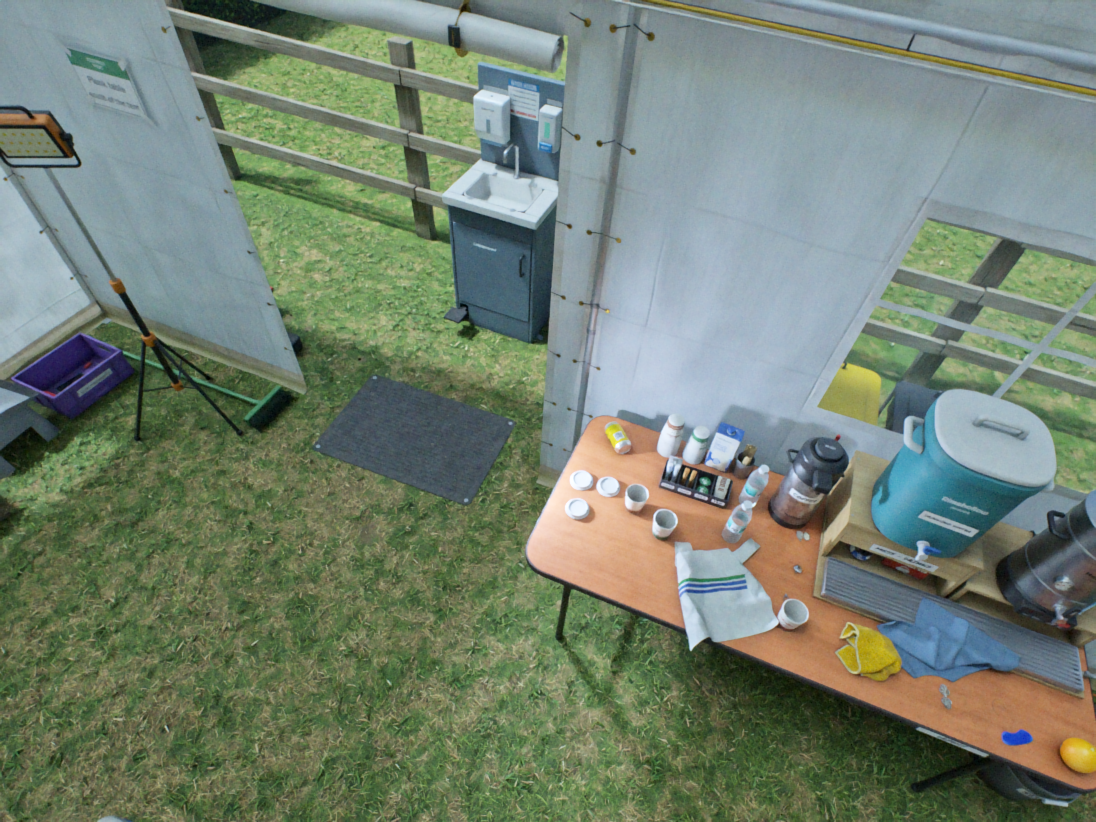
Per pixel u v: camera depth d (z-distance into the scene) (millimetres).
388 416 3309
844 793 2309
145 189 2687
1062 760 1738
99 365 3172
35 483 2896
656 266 1985
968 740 1754
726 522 2165
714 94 1557
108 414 3158
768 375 2125
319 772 2215
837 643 1910
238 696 2369
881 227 1640
